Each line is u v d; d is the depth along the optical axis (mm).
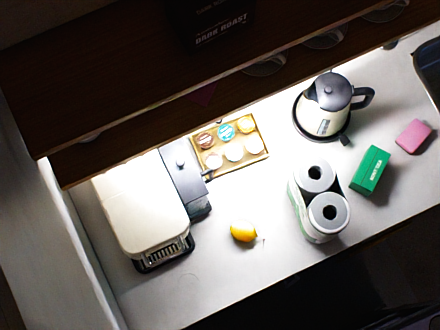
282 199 2196
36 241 1241
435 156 2237
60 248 1487
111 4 1500
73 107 1446
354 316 3015
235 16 1412
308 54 1793
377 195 2205
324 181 1980
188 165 1946
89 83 1459
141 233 1863
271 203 2193
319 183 1978
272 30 1493
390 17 1801
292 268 2149
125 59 1472
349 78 2291
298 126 2231
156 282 2132
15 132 1617
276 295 3029
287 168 2219
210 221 2177
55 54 1472
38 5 1382
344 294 3035
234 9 1388
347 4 1510
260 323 3001
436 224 3112
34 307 987
